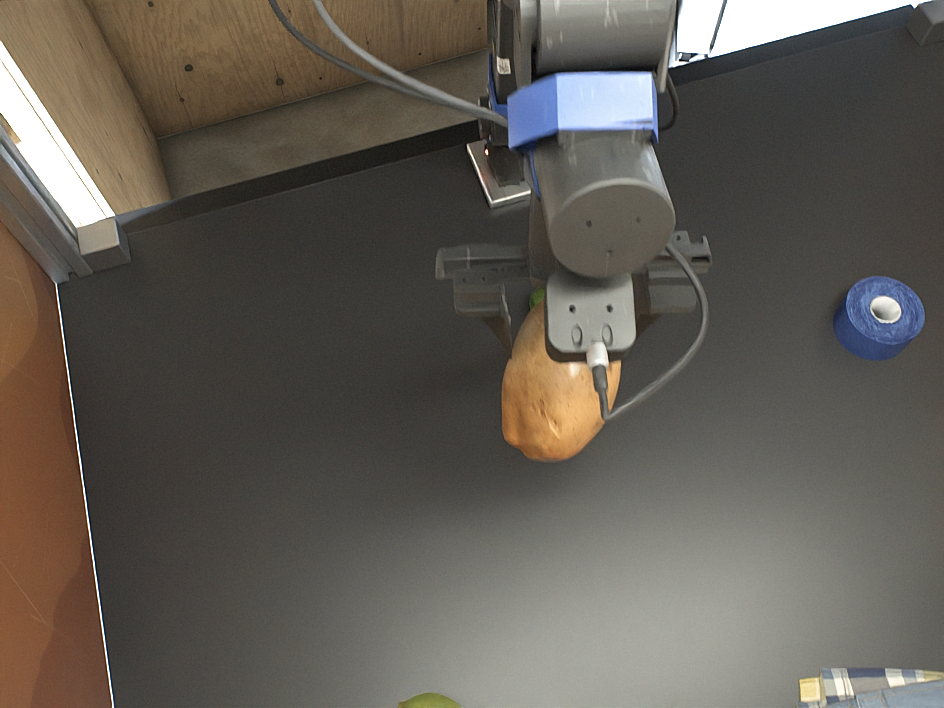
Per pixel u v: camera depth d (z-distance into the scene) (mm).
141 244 948
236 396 869
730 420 848
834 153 983
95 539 809
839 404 853
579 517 810
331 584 788
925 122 999
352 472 833
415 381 872
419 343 890
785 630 764
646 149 439
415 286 919
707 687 745
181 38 1845
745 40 1757
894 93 1018
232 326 902
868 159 979
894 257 923
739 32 1740
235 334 898
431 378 873
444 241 942
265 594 785
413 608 777
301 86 2070
